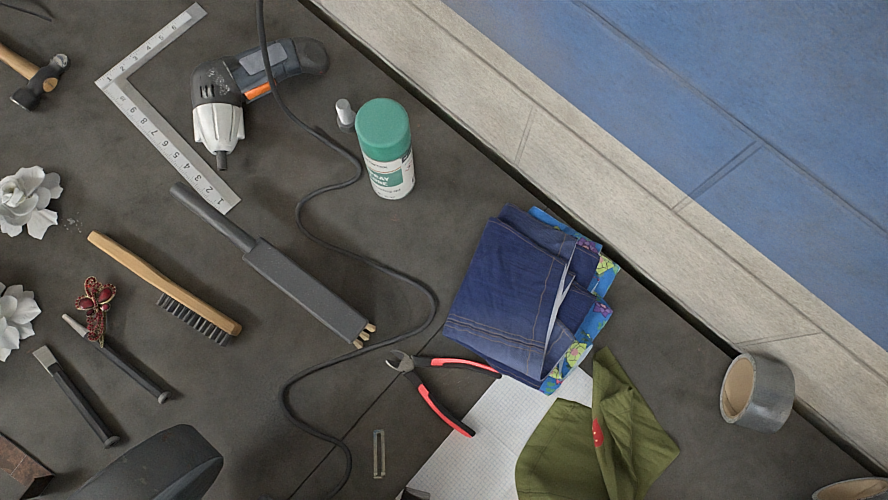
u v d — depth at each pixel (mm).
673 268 836
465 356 878
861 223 516
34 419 855
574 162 799
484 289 855
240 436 852
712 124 551
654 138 631
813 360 759
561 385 869
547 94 714
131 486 593
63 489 835
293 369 872
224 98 894
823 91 440
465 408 862
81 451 846
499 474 843
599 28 558
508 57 711
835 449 854
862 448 857
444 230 918
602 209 849
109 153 941
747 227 637
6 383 865
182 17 990
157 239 912
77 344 877
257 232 915
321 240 907
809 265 613
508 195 931
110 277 899
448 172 938
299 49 920
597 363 858
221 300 893
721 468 847
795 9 405
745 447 854
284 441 851
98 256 906
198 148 944
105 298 872
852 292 598
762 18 429
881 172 460
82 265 903
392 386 868
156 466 618
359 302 894
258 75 908
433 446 851
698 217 689
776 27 426
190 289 896
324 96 964
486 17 678
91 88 964
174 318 887
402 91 967
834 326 667
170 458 632
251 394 863
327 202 926
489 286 856
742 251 680
